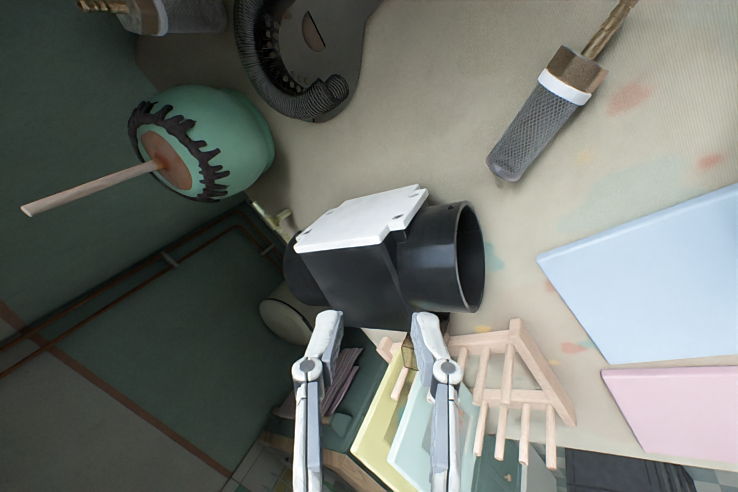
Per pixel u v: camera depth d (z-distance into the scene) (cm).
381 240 16.3
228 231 140.1
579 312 21.3
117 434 96.7
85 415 92.7
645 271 17.6
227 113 20.5
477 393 23.8
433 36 15.8
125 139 37.7
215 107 20.0
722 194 14.1
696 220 15.0
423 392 27.3
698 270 16.3
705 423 22.5
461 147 18.7
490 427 39.2
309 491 7.6
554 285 20.8
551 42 14.0
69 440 88.9
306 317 119.7
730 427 21.8
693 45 12.2
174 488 103.3
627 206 16.8
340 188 25.0
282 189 28.2
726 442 22.8
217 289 131.8
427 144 19.5
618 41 13.0
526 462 26.1
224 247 139.2
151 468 100.4
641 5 12.1
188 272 125.1
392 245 17.3
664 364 22.0
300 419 9.1
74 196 16.3
